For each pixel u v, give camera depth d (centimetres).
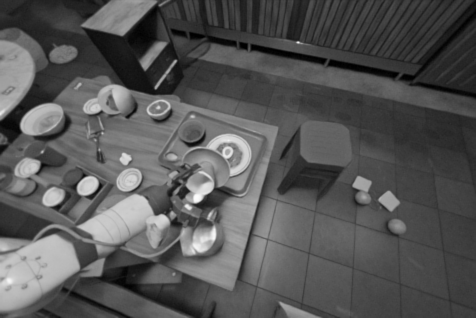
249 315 118.0
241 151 81.2
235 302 120.9
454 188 152.1
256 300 121.3
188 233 62.5
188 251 57.0
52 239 26.7
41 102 195.1
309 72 210.9
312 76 208.2
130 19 135.6
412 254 131.9
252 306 119.9
